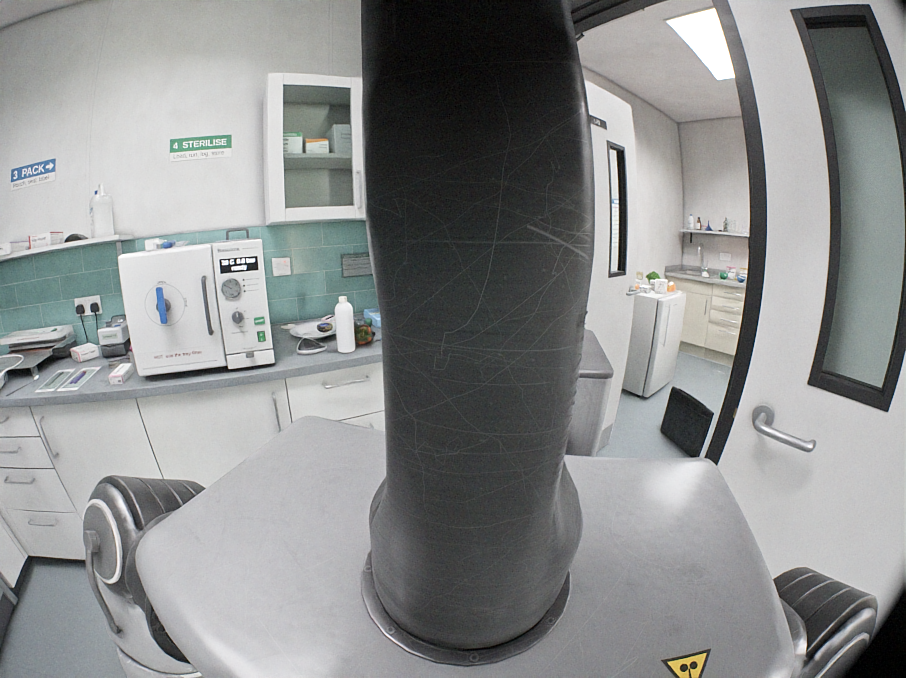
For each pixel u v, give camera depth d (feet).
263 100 4.675
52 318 3.850
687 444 5.071
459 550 0.201
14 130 3.001
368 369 4.020
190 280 3.122
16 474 2.318
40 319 3.749
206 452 3.388
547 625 0.242
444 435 0.188
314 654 0.232
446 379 0.181
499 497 0.184
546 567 0.206
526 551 0.195
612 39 5.625
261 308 3.473
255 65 4.542
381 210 0.185
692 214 10.307
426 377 0.187
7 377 2.734
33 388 2.598
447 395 0.183
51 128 3.348
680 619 0.184
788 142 0.966
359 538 0.413
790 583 0.183
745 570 0.193
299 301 5.496
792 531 0.827
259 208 5.026
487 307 0.165
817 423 0.876
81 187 3.801
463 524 0.195
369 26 0.168
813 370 0.952
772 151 1.088
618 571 0.290
